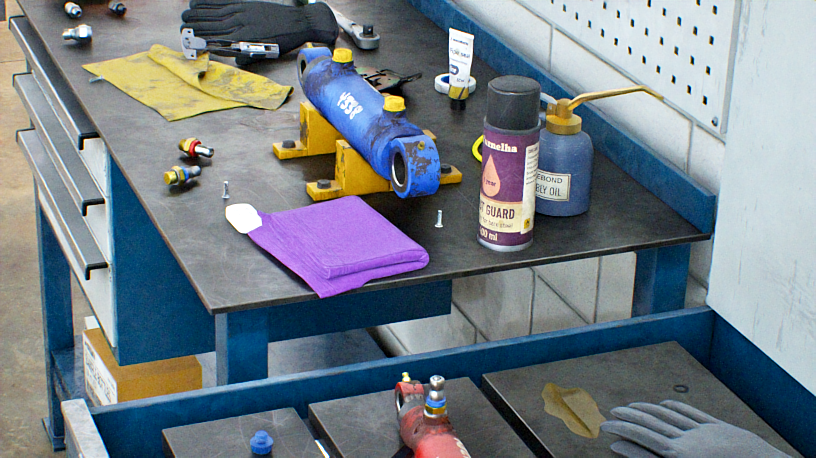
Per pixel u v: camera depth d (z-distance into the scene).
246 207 2.081
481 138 2.320
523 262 1.999
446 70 2.589
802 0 1.761
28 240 4.084
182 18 2.604
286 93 2.453
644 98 2.263
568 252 2.023
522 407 1.813
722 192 1.957
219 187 2.163
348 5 2.867
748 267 1.925
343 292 1.922
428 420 1.670
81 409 1.738
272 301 1.892
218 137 2.315
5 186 4.368
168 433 1.744
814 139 1.773
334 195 2.139
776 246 1.866
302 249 1.973
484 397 1.830
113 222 2.447
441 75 2.532
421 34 2.740
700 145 2.144
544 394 1.839
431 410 1.667
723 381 2.021
